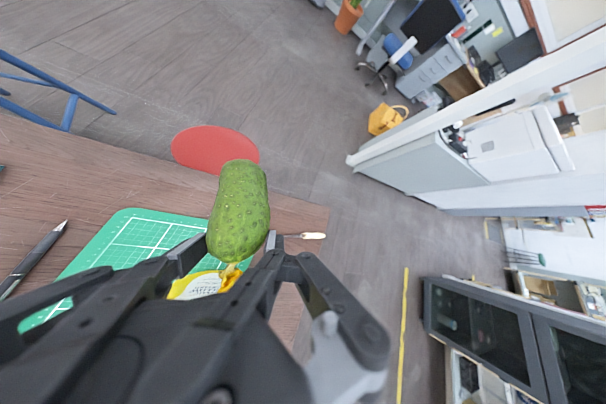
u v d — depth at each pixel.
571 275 2.566
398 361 1.266
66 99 0.701
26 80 0.542
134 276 0.063
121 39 0.849
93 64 0.771
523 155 0.871
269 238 0.109
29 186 0.186
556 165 0.922
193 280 0.210
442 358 1.531
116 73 0.806
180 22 1.025
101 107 0.704
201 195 0.268
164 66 0.921
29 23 0.698
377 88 2.111
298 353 0.925
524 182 1.099
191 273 0.237
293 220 0.339
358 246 1.332
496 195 1.407
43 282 0.176
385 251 1.478
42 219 0.185
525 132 0.882
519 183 1.140
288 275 0.083
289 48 1.463
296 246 0.329
